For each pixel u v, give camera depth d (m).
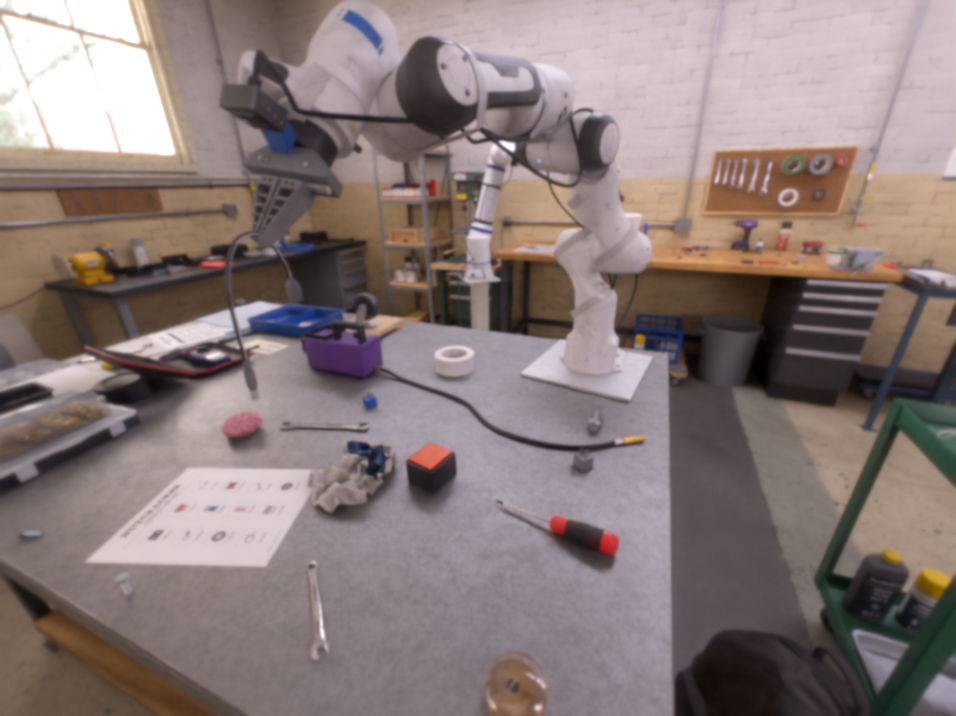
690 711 0.895
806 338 2.495
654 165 3.062
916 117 2.456
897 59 2.397
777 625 1.356
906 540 1.664
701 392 2.839
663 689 0.443
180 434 0.911
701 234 3.115
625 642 0.488
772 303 2.908
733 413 2.580
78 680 1.234
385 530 0.651
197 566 0.594
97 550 0.622
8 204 2.398
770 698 0.778
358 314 1.453
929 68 2.363
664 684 0.447
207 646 0.491
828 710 0.734
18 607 1.452
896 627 1.209
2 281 2.419
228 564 0.596
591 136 0.727
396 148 0.541
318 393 1.081
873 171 2.617
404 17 3.339
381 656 0.478
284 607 0.535
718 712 0.860
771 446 2.258
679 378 2.896
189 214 3.329
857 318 2.360
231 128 3.549
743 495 1.913
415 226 3.809
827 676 0.780
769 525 1.746
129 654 0.525
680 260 2.633
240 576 0.578
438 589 0.555
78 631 1.233
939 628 0.832
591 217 0.942
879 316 2.887
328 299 4.228
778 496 1.904
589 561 0.593
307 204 0.459
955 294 2.017
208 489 0.744
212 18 3.232
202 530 0.656
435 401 1.032
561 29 2.965
